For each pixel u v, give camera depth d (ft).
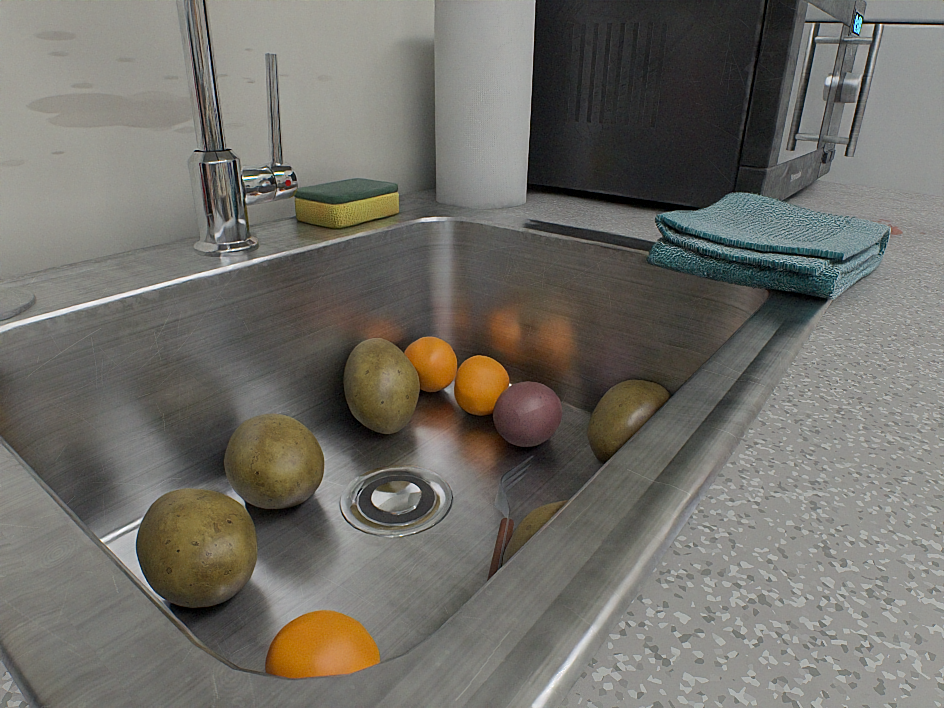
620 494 0.735
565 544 0.655
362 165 2.323
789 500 0.739
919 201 2.718
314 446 1.502
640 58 2.125
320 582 1.334
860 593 0.602
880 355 1.138
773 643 0.548
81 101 1.509
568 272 1.918
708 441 0.834
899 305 1.401
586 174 2.406
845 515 0.713
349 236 1.855
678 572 0.629
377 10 2.168
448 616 1.257
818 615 0.577
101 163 1.591
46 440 1.280
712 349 1.698
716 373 1.038
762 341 1.168
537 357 2.082
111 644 0.524
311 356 1.829
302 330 1.781
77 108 1.507
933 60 2.805
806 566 0.637
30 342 1.220
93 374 1.336
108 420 1.384
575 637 0.539
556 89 2.360
